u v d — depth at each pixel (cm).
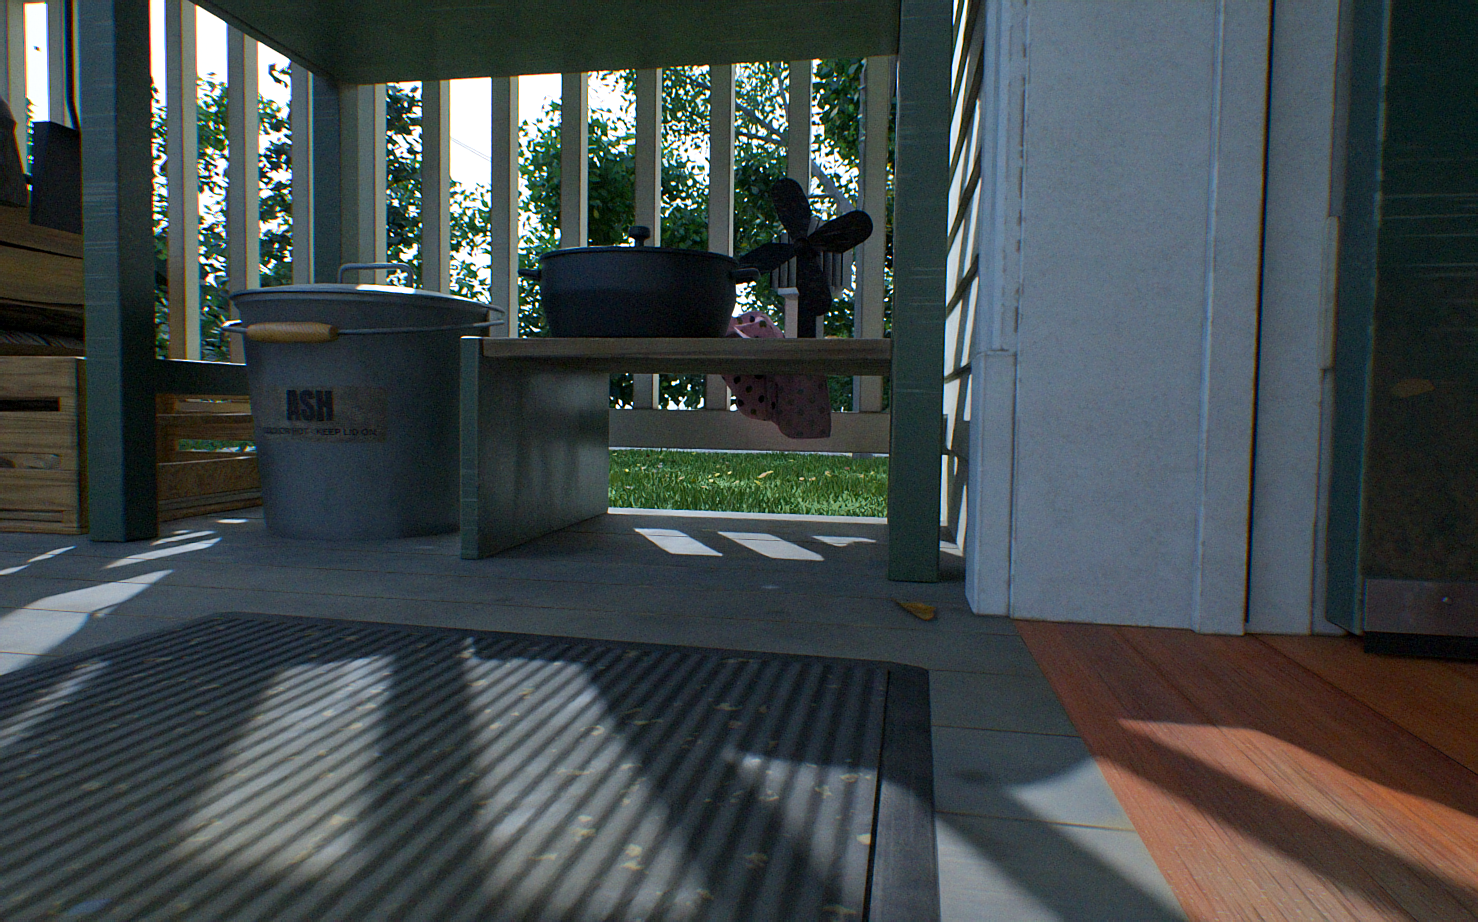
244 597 64.4
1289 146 56.4
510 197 127.9
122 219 86.1
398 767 33.5
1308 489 57.0
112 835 27.9
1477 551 51.2
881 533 102.1
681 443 124.0
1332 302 55.7
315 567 76.1
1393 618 52.1
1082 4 58.3
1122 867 28.0
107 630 54.6
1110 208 58.5
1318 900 26.3
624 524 106.4
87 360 86.9
